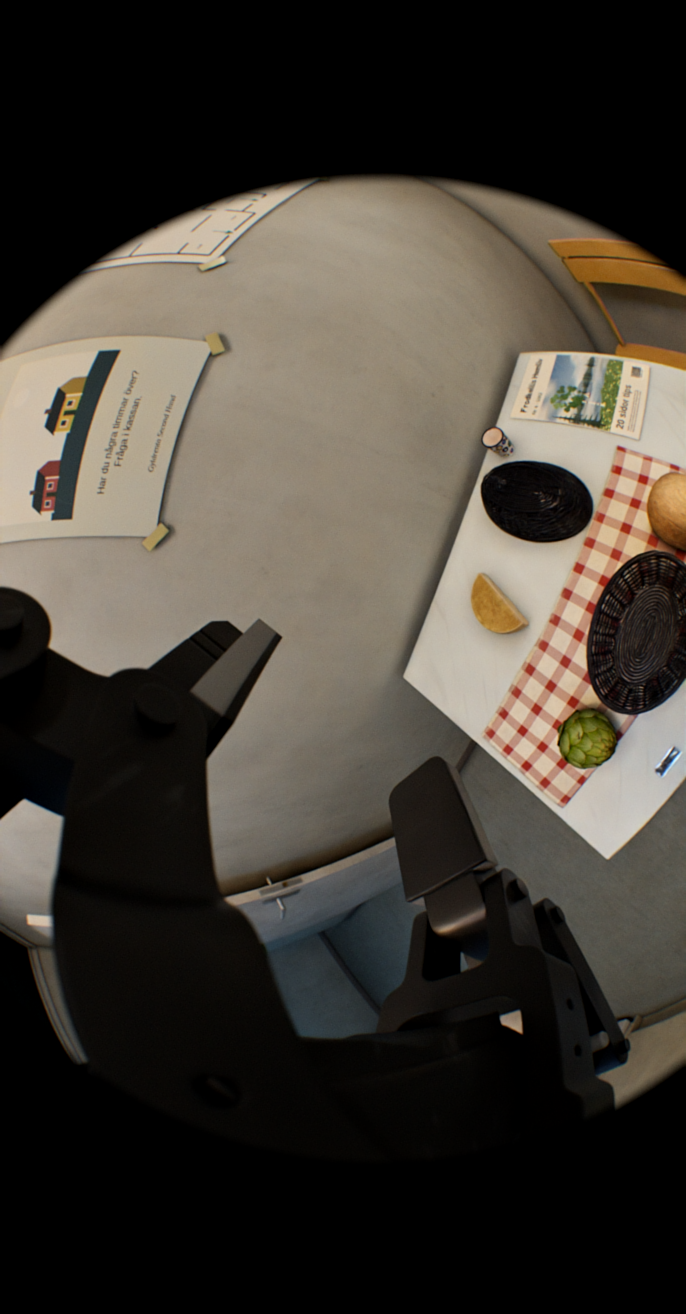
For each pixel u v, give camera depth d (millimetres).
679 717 305
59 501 202
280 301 192
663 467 265
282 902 879
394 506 523
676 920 537
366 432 410
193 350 191
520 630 523
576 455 385
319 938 3049
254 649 51
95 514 250
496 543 546
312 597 537
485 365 411
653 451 271
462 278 232
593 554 399
